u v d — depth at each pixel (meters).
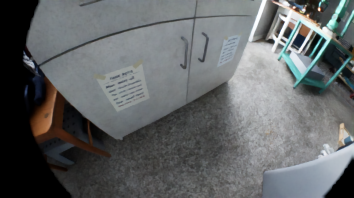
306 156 0.531
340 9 0.534
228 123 0.731
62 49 0.153
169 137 0.620
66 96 0.207
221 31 0.481
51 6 0.092
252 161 0.547
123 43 0.260
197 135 0.652
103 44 0.224
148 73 0.379
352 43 1.424
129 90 0.365
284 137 0.661
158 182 0.426
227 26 0.483
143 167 0.468
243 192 0.413
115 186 0.350
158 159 0.517
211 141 0.632
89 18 0.167
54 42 0.131
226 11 0.417
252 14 0.544
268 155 0.570
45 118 0.161
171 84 0.499
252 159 0.556
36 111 0.156
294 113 0.824
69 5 0.120
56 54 0.146
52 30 0.117
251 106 0.850
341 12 0.542
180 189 0.416
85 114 0.283
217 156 0.568
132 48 0.286
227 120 0.747
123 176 0.404
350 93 1.209
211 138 0.646
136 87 0.379
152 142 0.580
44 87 0.204
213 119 0.743
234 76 1.082
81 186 0.269
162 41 0.336
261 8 1.380
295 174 0.279
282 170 0.362
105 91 0.300
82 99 0.252
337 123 0.725
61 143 0.264
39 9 0.073
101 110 0.326
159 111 0.575
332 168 0.145
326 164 0.175
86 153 0.418
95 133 0.524
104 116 0.349
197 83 0.639
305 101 0.943
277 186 0.329
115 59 0.269
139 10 0.234
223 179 0.471
